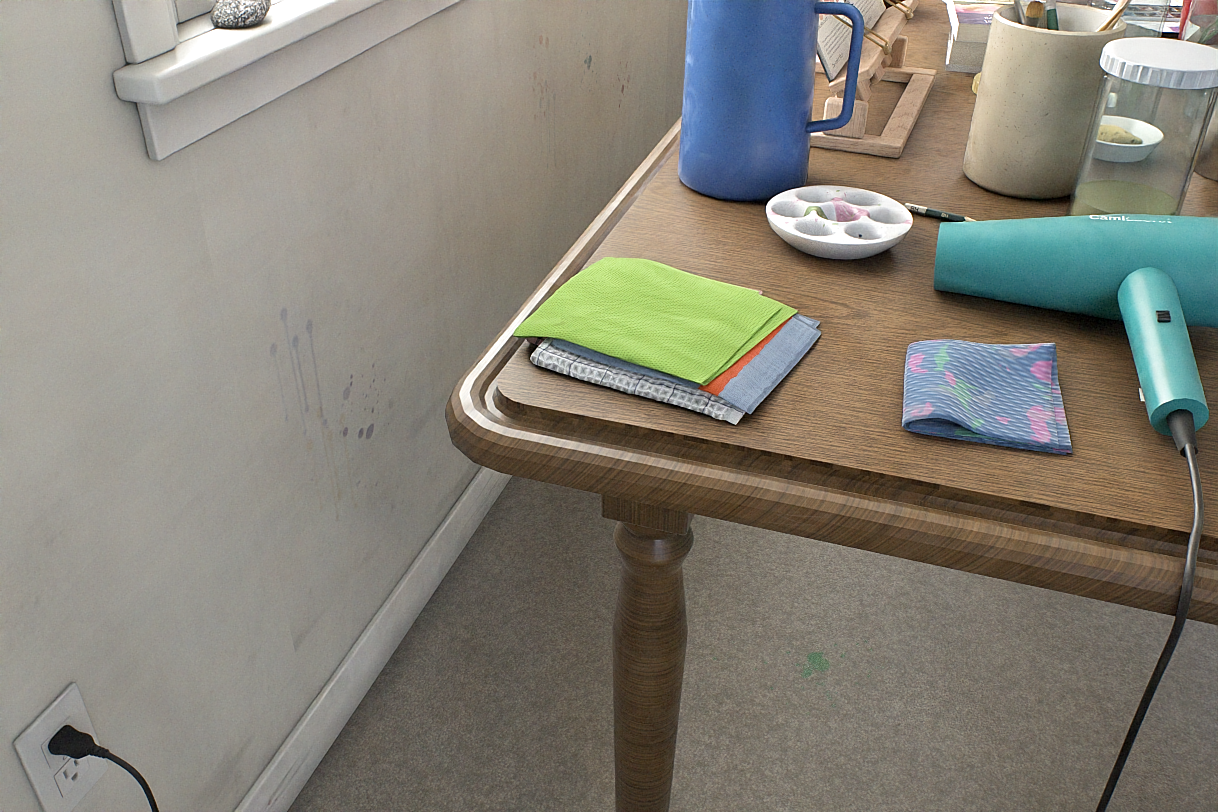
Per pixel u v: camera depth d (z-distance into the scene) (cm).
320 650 135.7
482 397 73.8
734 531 178.0
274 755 129.4
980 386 71.9
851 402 71.6
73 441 88.4
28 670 88.2
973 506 64.2
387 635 151.8
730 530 178.2
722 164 97.5
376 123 125.2
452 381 159.8
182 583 105.9
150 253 93.0
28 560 86.0
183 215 96.2
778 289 85.0
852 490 65.7
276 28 96.7
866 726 144.7
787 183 98.9
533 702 147.8
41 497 86.1
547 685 150.3
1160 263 75.6
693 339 74.1
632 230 94.0
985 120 99.5
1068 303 79.5
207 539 108.5
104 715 98.3
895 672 152.7
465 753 140.6
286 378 116.9
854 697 148.9
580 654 155.2
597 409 70.7
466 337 161.8
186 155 95.1
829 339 78.5
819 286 85.5
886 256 90.1
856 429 69.0
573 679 151.2
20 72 76.8
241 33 93.9
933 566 171.2
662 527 81.3
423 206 140.5
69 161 82.6
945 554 62.4
